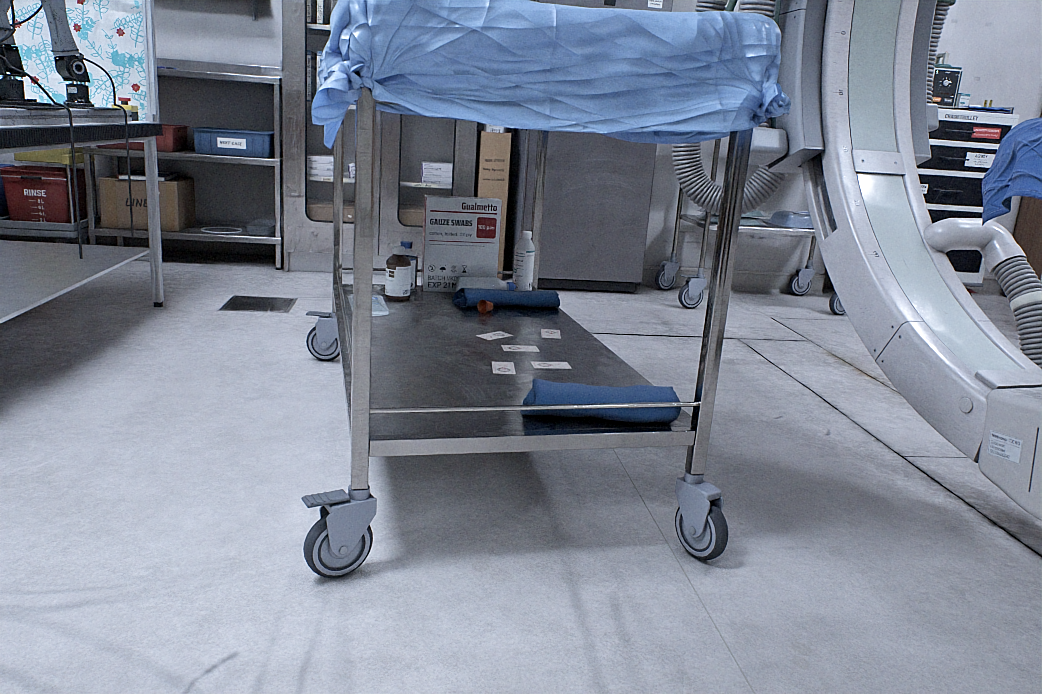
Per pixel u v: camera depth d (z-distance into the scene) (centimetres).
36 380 230.7
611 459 205.0
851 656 133.4
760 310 392.9
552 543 162.2
